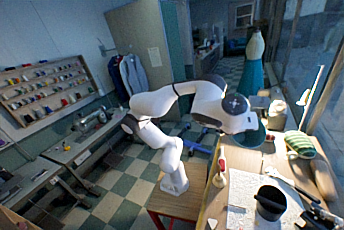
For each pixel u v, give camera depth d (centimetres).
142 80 238.5
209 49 528.9
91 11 208.9
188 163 119.1
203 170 110.7
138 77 229.7
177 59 251.9
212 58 533.7
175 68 252.8
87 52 208.7
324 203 66.3
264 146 101.0
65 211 180.6
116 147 273.2
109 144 227.1
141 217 158.3
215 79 44.6
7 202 116.6
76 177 178.7
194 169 113.0
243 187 79.2
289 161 87.6
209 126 45.7
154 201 96.9
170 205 92.7
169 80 244.3
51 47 170.0
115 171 222.4
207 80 45.3
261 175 83.2
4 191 115.0
